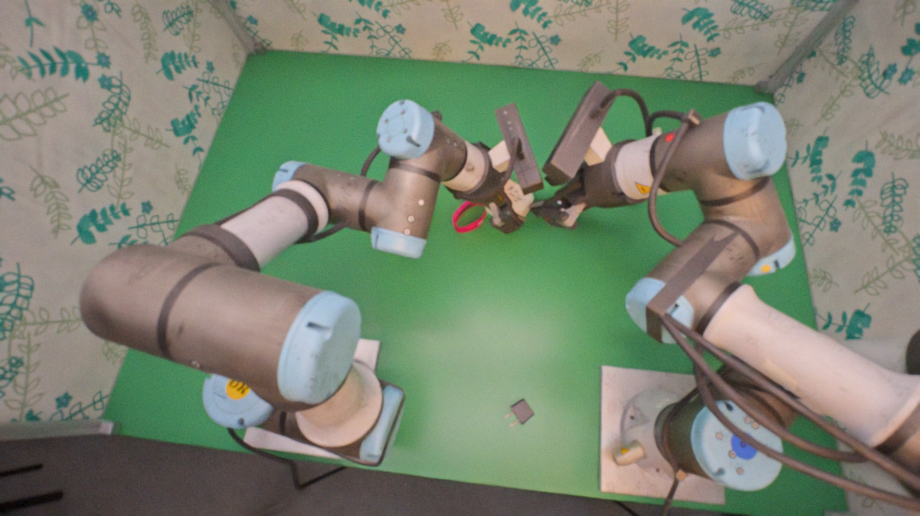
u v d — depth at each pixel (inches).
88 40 21.71
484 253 28.32
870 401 9.95
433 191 17.01
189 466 56.15
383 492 54.81
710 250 13.58
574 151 16.09
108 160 23.64
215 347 9.29
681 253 14.01
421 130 15.58
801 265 27.71
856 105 24.69
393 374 25.50
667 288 13.09
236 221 13.27
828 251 25.88
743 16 27.78
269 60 34.97
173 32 27.21
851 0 25.08
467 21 30.72
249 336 9.19
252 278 10.25
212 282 9.84
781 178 30.17
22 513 54.15
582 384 25.14
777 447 15.97
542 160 30.96
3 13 17.80
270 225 13.86
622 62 32.69
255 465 56.14
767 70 31.73
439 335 26.33
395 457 23.81
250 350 9.17
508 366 25.59
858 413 10.12
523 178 19.28
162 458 56.54
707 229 14.29
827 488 22.90
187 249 11.17
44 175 20.29
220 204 29.97
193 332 9.32
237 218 13.51
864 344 14.00
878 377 10.12
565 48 32.05
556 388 25.08
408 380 25.36
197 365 9.68
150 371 25.72
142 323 9.49
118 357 25.57
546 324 26.50
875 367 10.38
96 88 22.46
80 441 57.40
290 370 9.11
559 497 54.34
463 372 25.49
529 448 23.90
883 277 21.90
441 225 29.12
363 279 27.75
